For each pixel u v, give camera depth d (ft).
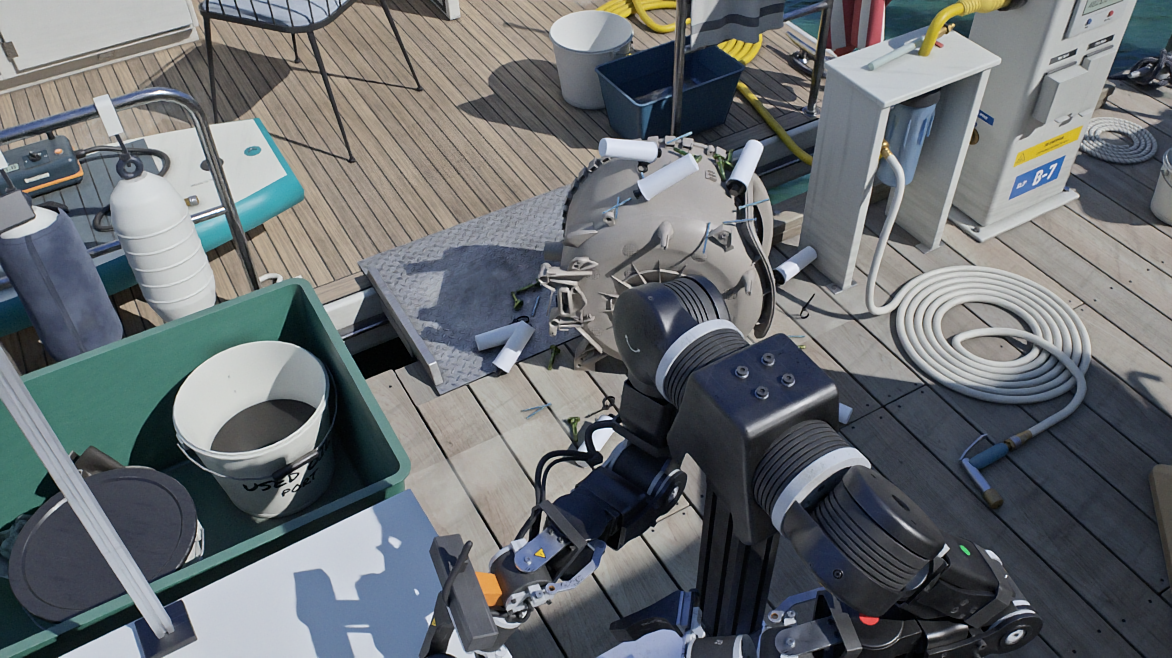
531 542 3.461
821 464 2.879
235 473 5.937
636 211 7.438
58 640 4.794
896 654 3.158
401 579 4.191
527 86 11.814
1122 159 10.414
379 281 9.199
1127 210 9.941
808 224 9.271
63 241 7.188
